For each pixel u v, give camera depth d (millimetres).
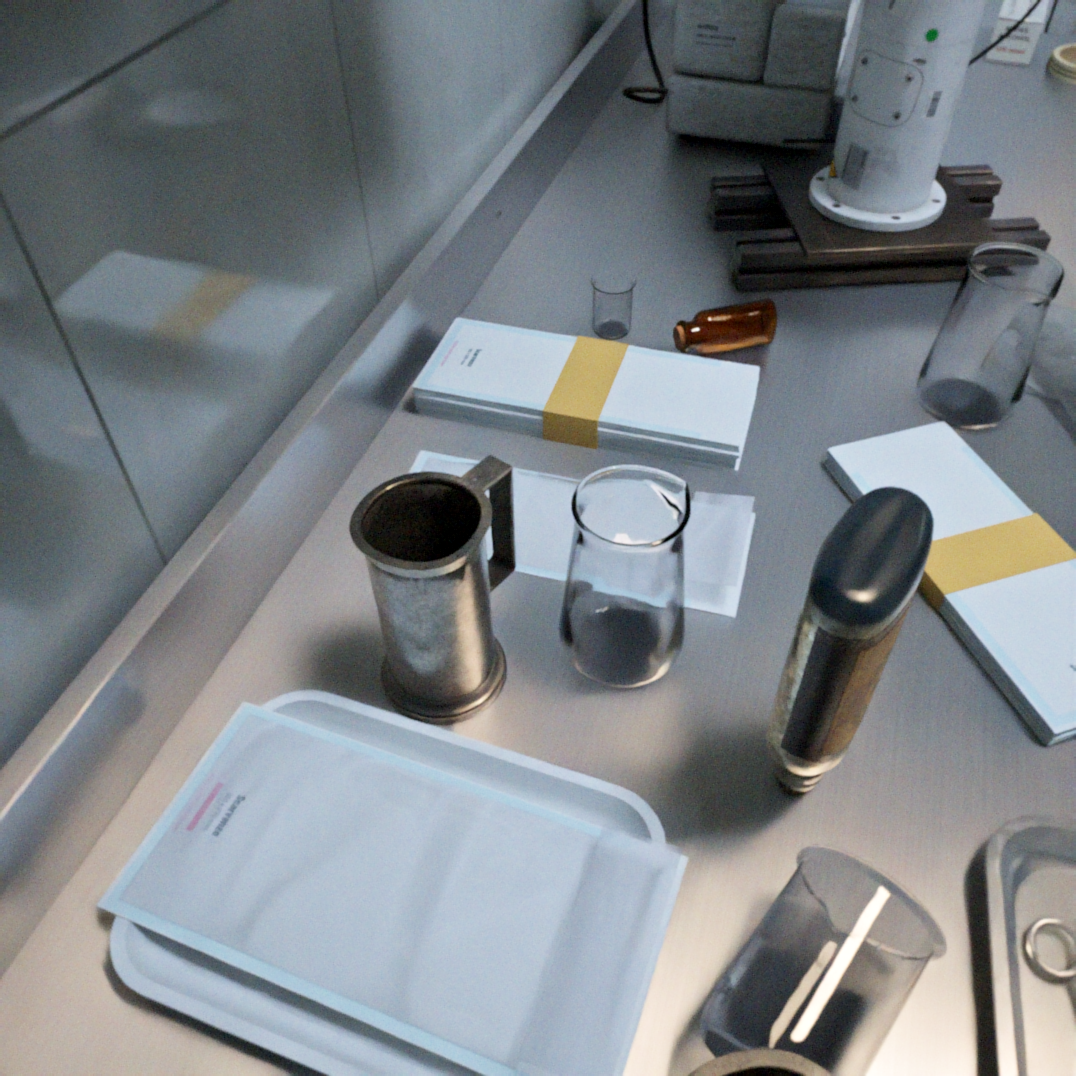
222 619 596
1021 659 582
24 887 475
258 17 544
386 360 742
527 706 581
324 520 694
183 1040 454
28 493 457
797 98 1036
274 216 602
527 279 915
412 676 552
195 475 583
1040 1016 457
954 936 484
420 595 495
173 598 541
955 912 492
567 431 740
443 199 848
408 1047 449
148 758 553
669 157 1091
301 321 662
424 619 510
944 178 949
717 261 934
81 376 473
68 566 494
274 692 591
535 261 938
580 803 527
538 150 981
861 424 761
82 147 442
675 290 899
